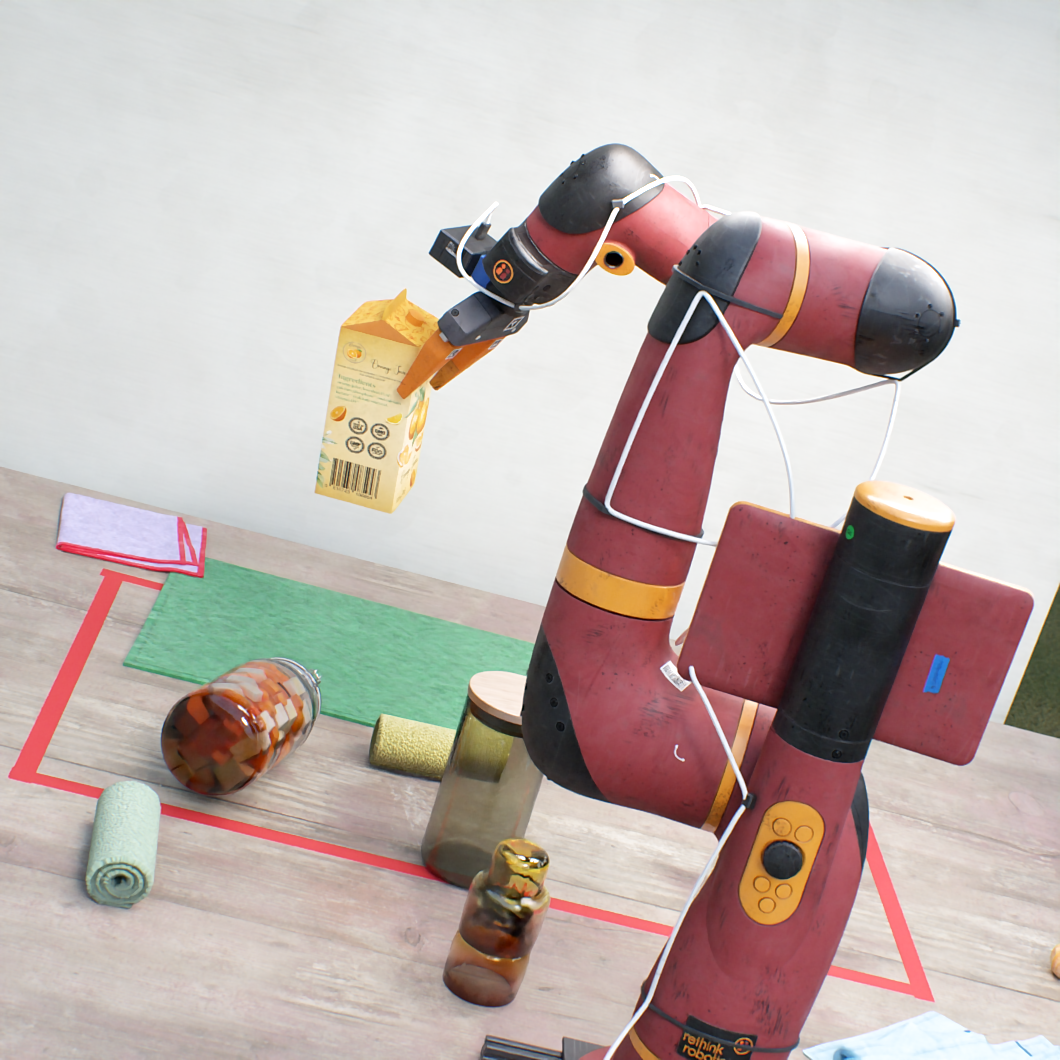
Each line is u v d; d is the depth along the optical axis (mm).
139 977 1920
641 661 1814
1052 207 2912
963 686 1759
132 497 3014
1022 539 3077
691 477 1771
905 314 1770
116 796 2100
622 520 1775
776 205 2899
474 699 2176
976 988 2346
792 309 1743
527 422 2994
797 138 2869
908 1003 2273
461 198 2883
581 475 3023
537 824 2409
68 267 2899
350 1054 1903
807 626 1742
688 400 1746
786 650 1766
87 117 2831
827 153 2877
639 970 2178
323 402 2975
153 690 2445
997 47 2835
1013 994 2358
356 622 2776
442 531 3046
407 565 3062
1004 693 3160
